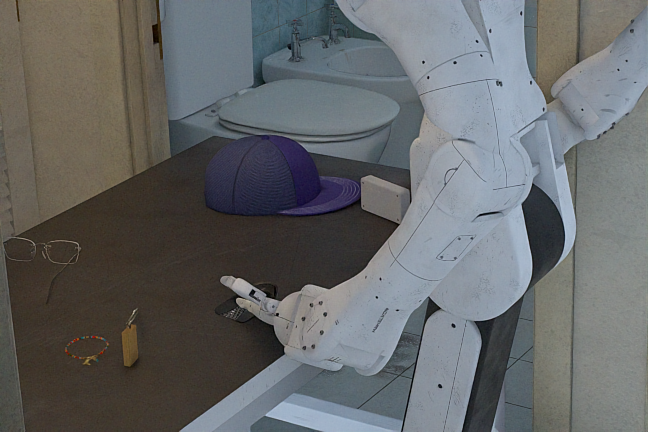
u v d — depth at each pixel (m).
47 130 3.129
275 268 2.539
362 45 4.880
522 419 3.552
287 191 2.742
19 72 3.091
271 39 4.861
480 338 2.261
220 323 2.363
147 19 2.970
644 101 2.438
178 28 4.163
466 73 1.843
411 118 4.637
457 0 1.896
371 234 2.652
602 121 2.353
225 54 4.357
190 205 2.800
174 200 2.825
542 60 2.493
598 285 2.585
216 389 2.176
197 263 2.568
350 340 1.999
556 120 2.256
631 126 2.463
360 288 1.980
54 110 3.101
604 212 2.536
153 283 2.503
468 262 2.177
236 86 4.428
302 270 2.528
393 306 1.960
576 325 2.632
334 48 4.862
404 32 1.872
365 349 2.014
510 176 1.853
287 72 4.696
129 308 2.422
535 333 2.665
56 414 2.128
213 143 3.093
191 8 4.193
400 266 1.928
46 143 3.142
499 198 1.851
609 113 2.342
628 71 2.284
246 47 4.433
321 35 5.089
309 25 5.022
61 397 2.171
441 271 1.926
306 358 2.080
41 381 2.216
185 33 4.192
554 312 2.632
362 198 2.742
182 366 2.242
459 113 1.841
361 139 4.071
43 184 3.183
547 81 2.500
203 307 2.416
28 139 3.144
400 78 4.560
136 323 2.374
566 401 2.676
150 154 3.054
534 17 4.761
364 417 3.127
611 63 2.302
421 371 2.320
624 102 2.331
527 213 2.203
